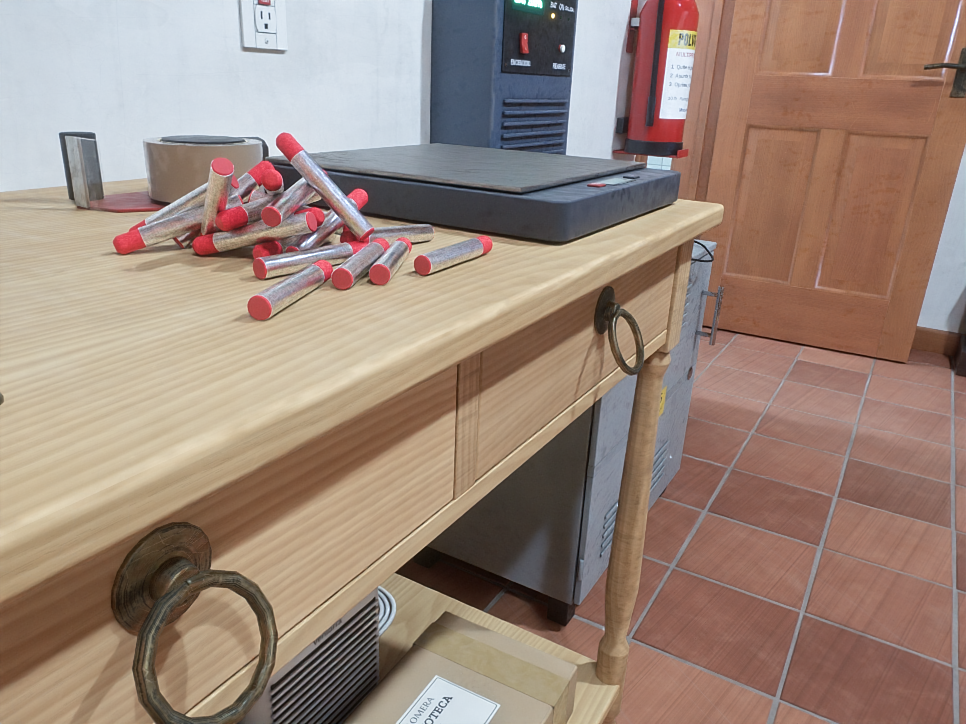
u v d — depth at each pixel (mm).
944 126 2448
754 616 1377
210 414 261
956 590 1479
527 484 1265
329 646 830
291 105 973
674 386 1536
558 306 471
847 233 2686
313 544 347
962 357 2612
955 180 2478
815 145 2656
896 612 1405
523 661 932
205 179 619
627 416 1285
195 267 453
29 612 230
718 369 2594
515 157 786
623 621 971
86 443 237
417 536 432
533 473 1252
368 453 370
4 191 693
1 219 565
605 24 1759
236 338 336
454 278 455
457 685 890
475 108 1187
